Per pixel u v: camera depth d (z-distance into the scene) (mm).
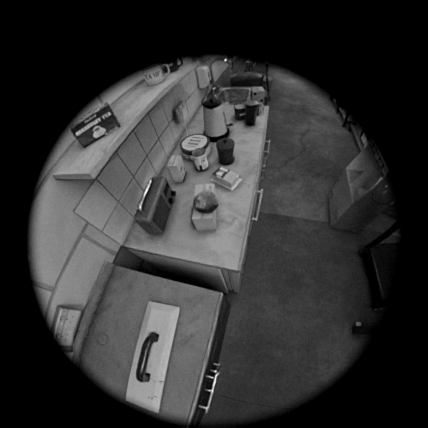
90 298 640
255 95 1020
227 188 869
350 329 1224
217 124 962
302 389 1093
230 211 804
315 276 1460
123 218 773
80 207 548
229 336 1350
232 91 1510
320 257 1527
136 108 515
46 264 458
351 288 1364
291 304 1391
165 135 960
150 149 859
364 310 1264
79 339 590
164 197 757
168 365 555
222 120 958
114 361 577
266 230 1724
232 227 764
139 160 798
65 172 409
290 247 1611
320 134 2301
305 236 1638
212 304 631
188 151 932
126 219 794
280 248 1620
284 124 2495
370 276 1375
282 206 1824
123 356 583
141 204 650
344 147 2130
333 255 1516
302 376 1139
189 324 610
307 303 1374
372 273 1383
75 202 534
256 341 1306
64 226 509
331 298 1359
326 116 2521
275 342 1282
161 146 948
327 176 1931
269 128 2483
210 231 770
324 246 1567
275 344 1275
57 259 498
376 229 1556
